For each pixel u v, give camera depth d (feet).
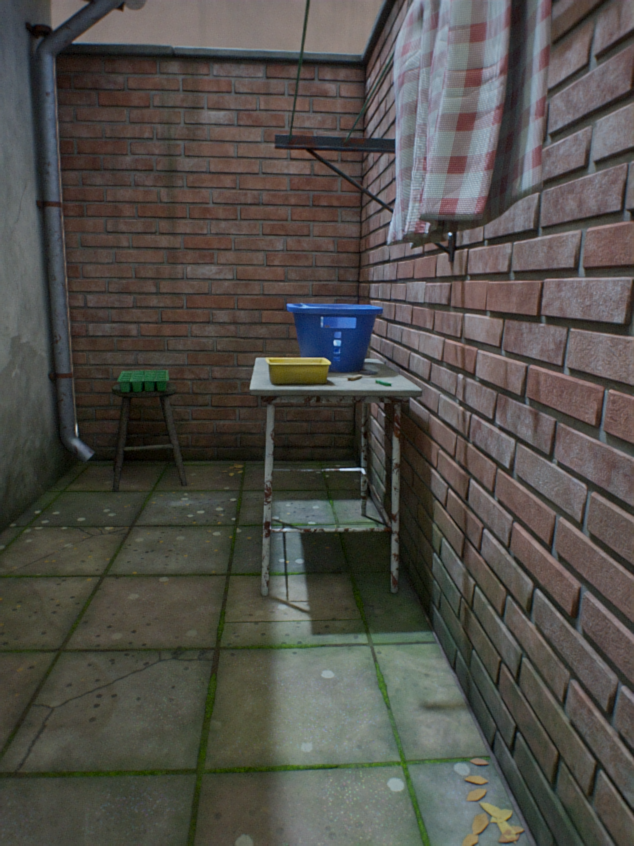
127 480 9.093
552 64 2.987
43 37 8.184
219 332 9.701
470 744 3.890
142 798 3.416
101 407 9.846
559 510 2.973
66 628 5.130
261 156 9.137
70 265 9.295
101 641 4.961
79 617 5.319
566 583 2.840
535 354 3.224
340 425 10.202
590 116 2.658
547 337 3.081
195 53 8.657
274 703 4.265
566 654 2.841
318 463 10.171
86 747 3.794
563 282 2.881
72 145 8.895
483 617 3.973
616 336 2.453
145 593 5.765
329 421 10.188
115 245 9.270
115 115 8.854
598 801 2.526
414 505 5.945
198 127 8.977
